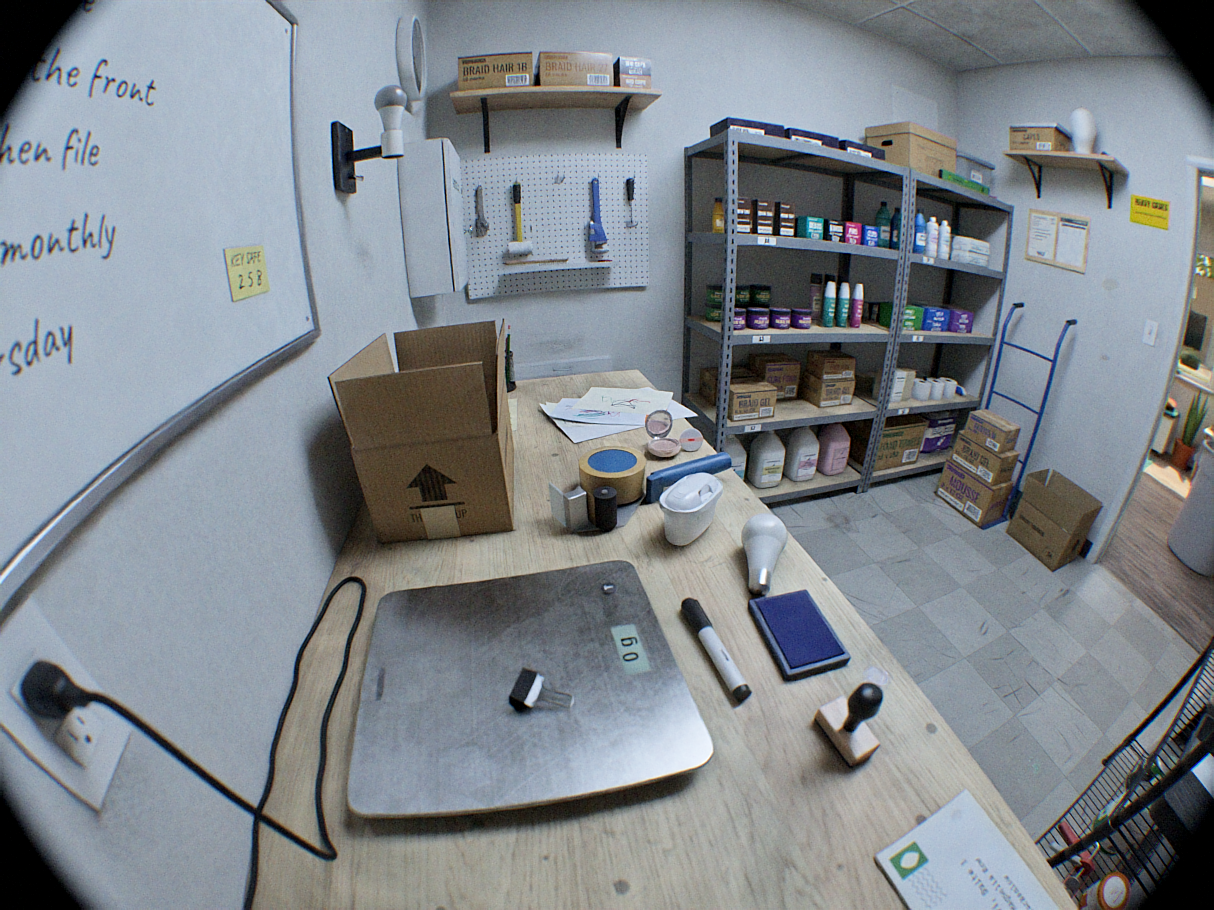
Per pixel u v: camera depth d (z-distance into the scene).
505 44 1.391
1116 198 1.078
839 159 1.608
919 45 1.520
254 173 0.354
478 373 0.516
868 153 1.598
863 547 1.905
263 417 0.424
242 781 0.249
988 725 1.012
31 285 0.108
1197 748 0.178
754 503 0.681
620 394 1.120
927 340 1.960
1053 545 1.555
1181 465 2.212
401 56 0.907
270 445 0.435
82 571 0.155
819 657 0.403
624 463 0.694
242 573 0.346
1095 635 1.167
